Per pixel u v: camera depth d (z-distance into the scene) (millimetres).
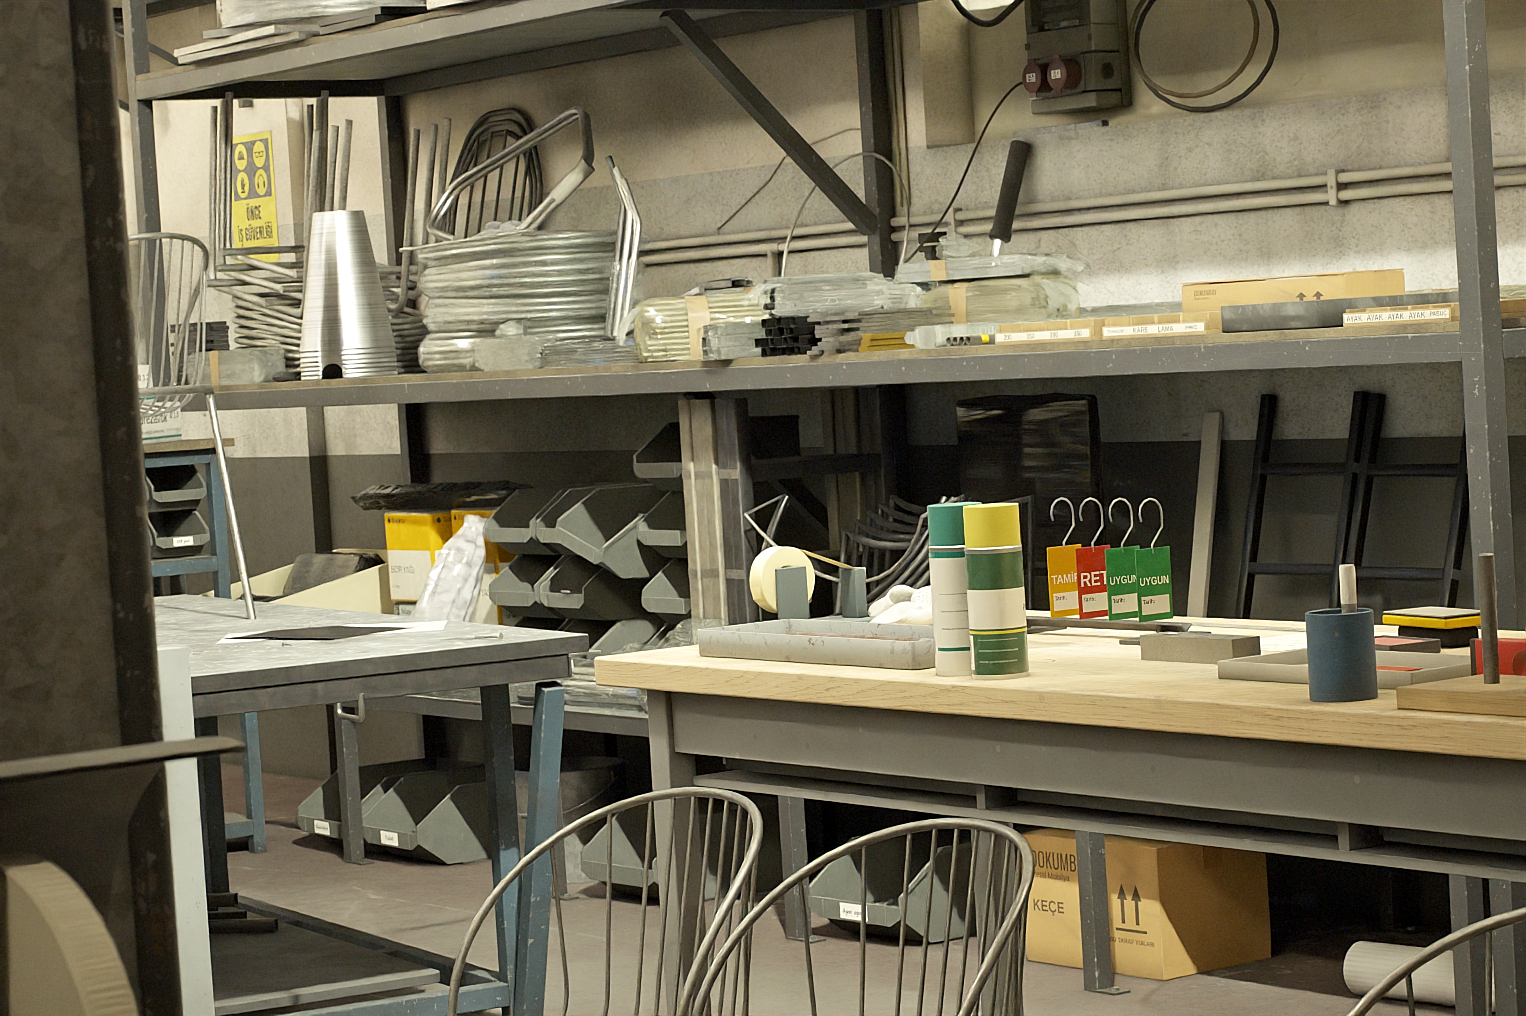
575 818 8725
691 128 9351
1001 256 7586
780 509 7985
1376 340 6224
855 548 8063
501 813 6363
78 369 1934
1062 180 8171
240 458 11426
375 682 5996
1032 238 8273
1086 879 6904
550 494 9252
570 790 8720
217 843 7685
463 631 6405
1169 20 8057
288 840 9817
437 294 9101
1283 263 7611
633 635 8848
